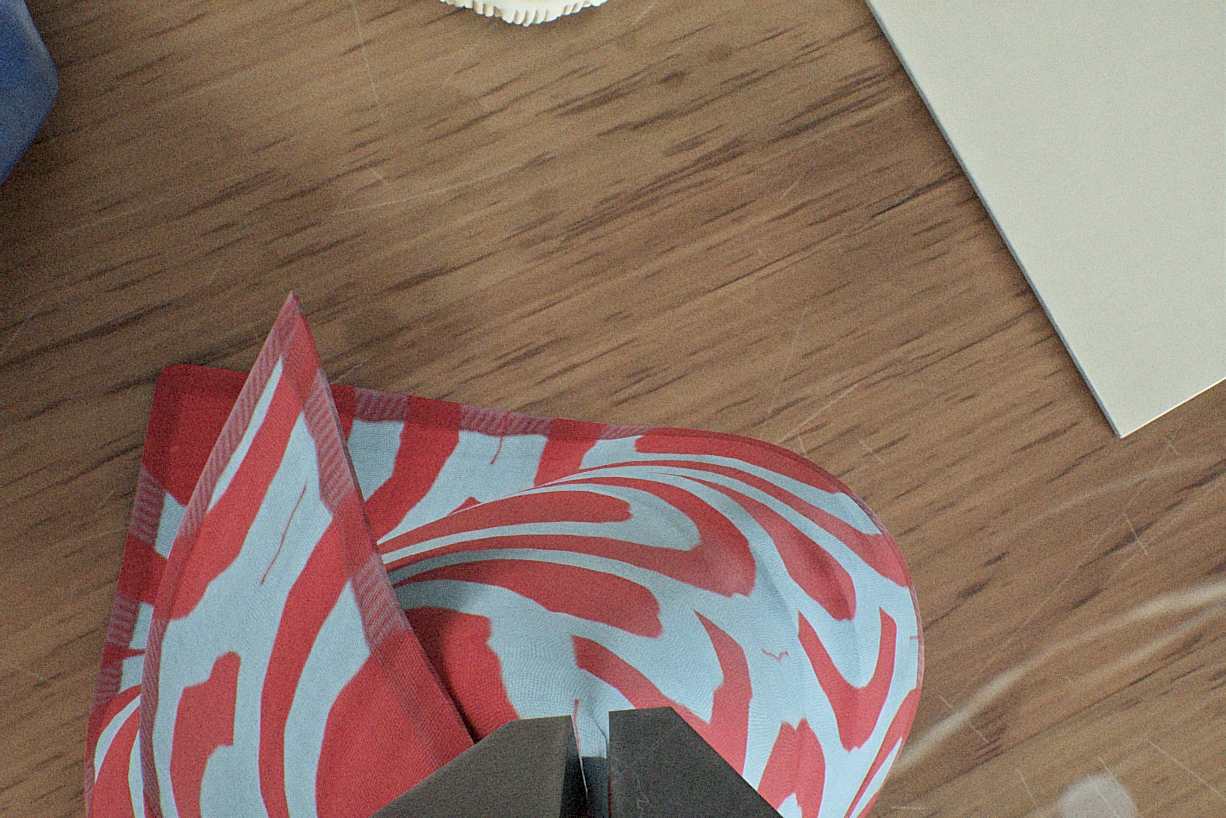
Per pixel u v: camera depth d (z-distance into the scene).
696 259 0.357
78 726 0.330
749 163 0.361
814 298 0.358
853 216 0.362
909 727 0.316
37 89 0.328
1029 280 0.363
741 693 0.205
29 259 0.341
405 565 0.210
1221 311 0.366
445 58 0.357
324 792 0.171
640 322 0.354
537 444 0.339
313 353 0.195
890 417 0.357
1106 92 0.370
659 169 0.359
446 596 0.185
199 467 0.337
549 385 0.350
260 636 0.190
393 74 0.355
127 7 0.351
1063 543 0.357
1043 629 0.354
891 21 0.366
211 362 0.343
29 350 0.339
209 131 0.349
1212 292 0.366
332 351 0.346
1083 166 0.367
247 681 0.192
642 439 0.332
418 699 0.157
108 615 0.334
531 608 0.173
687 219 0.358
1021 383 0.361
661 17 0.363
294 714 0.179
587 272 0.354
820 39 0.367
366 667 0.166
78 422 0.338
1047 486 0.359
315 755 0.173
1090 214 0.365
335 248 0.349
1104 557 0.358
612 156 0.358
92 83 0.348
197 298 0.344
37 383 0.338
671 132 0.360
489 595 0.181
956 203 0.365
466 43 0.358
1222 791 0.354
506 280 0.352
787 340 0.357
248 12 0.353
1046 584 0.356
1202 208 0.368
